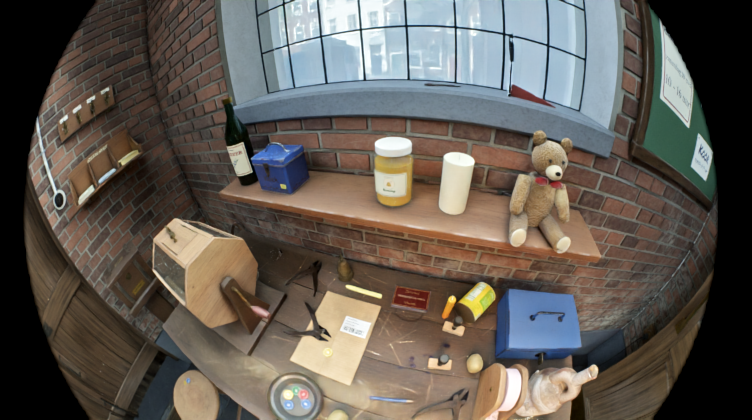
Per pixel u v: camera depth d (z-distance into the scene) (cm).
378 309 61.5
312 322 57.7
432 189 51.7
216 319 43.8
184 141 78.8
